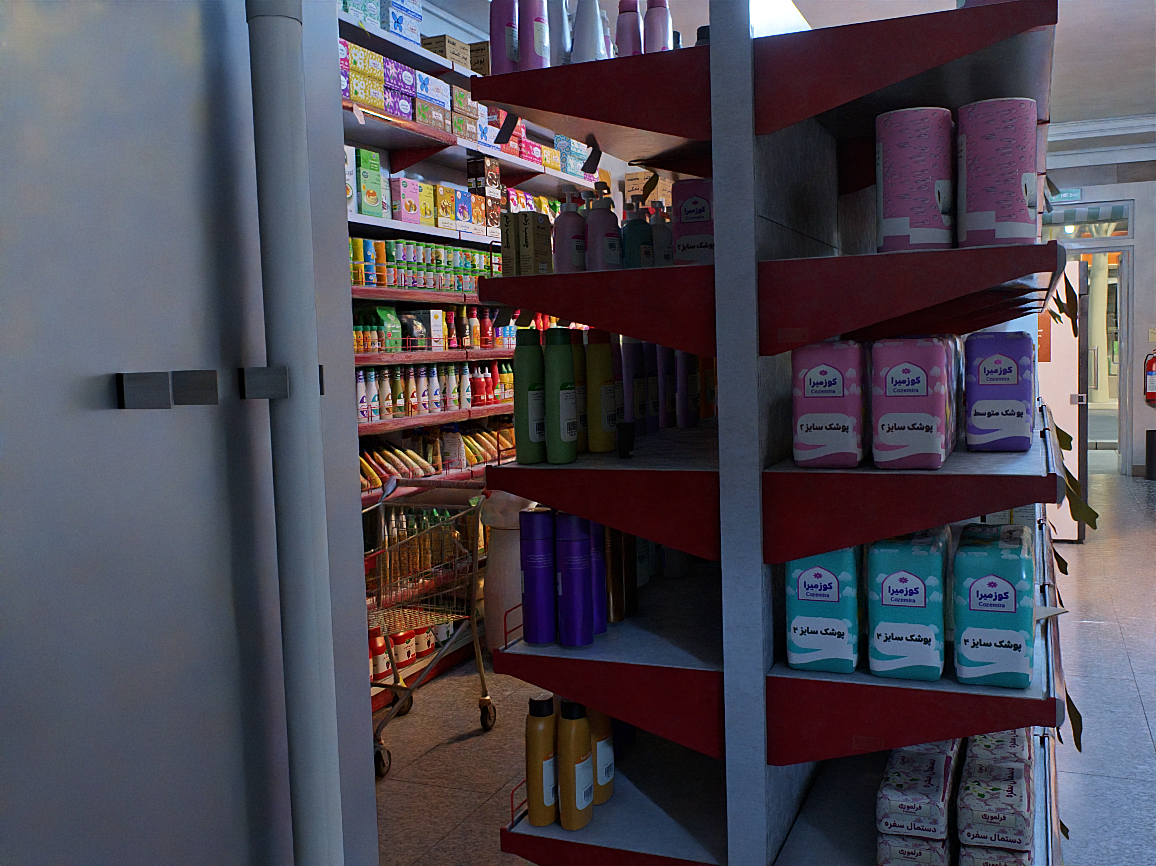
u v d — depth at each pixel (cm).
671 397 248.1
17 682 43.3
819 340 156.3
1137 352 1075.2
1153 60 784.6
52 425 44.8
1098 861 303.3
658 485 167.7
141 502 49.3
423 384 486.6
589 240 191.8
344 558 63.8
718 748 167.6
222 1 54.2
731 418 160.6
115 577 47.9
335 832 57.1
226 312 54.4
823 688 160.4
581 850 178.3
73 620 45.8
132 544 48.8
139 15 49.1
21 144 43.4
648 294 165.7
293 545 55.3
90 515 46.6
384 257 454.7
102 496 47.2
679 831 181.1
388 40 454.3
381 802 358.9
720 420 161.2
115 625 47.9
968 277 147.8
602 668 174.0
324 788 56.5
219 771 54.0
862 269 153.1
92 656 46.7
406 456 482.7
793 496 159.7
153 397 47.2
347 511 64.0
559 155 621.2
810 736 161.8
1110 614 565.3
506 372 562.2
